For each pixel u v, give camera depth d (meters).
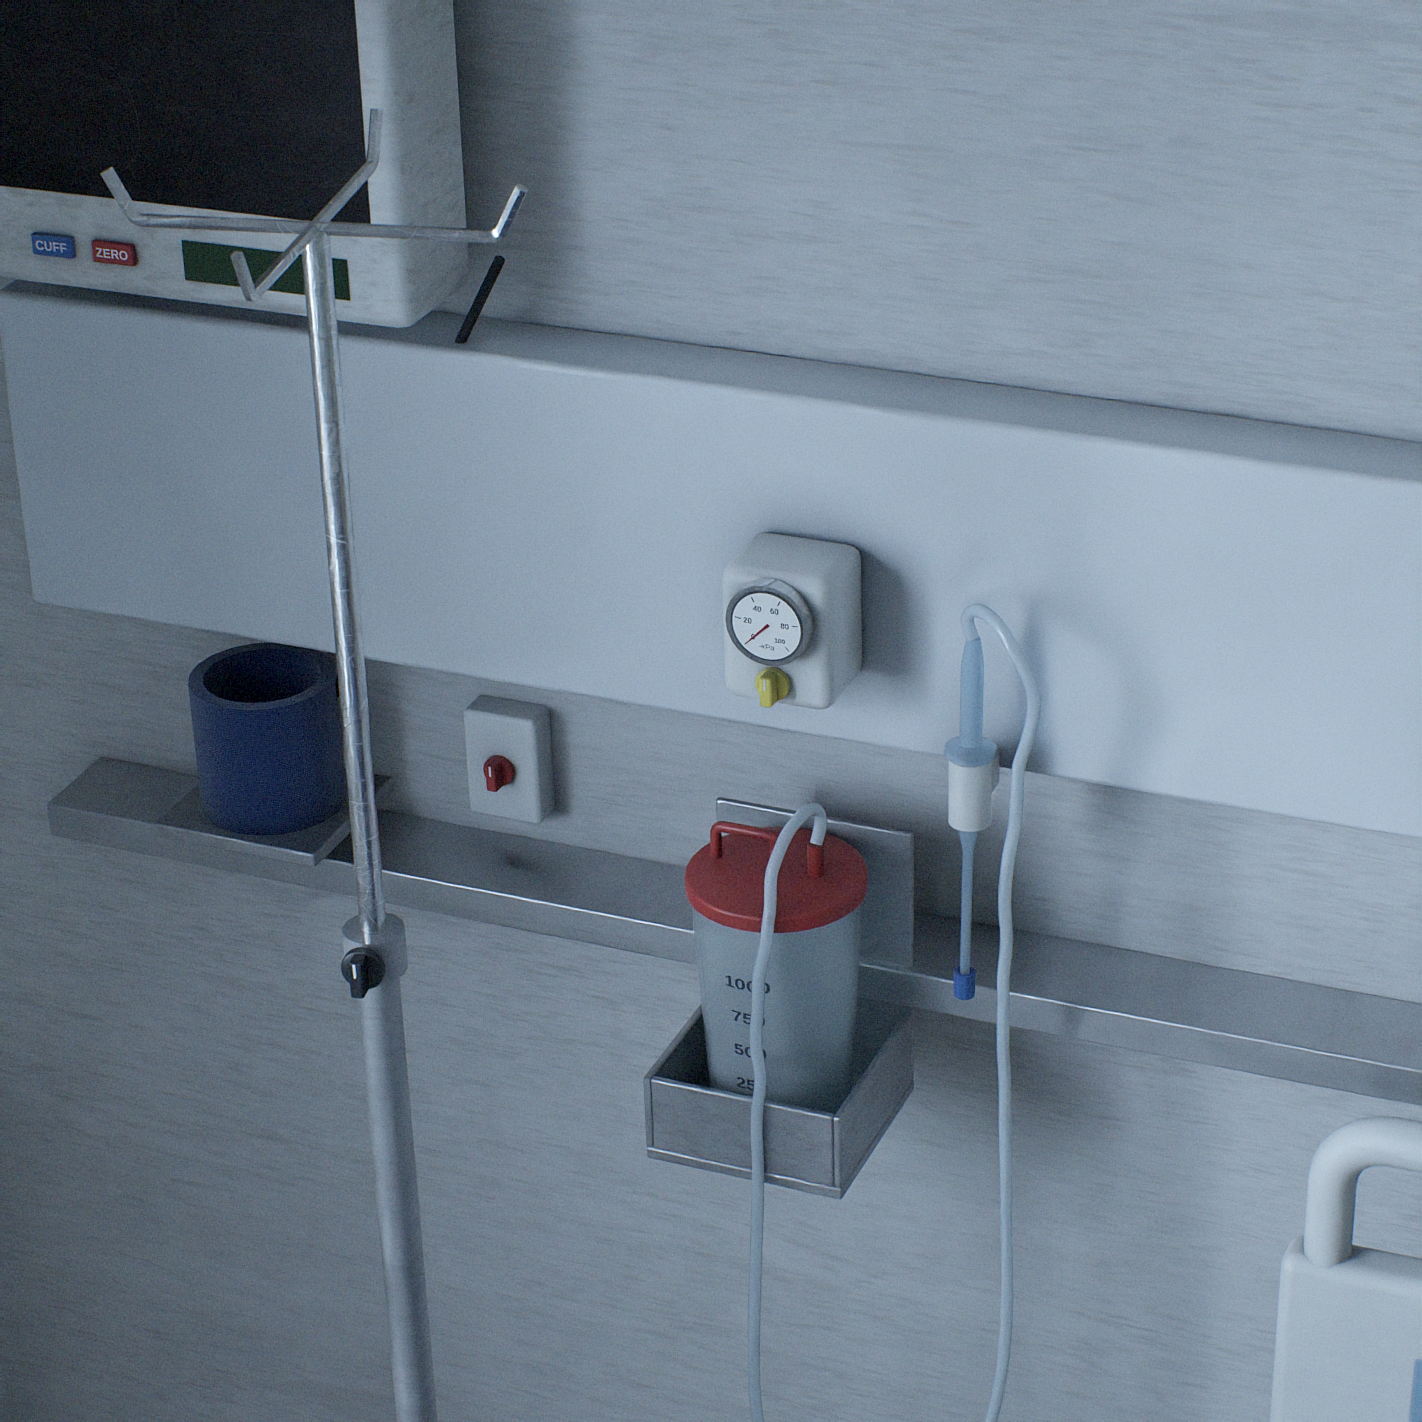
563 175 2.505
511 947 2.837
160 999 3.017
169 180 2.466
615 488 2.520
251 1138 3.047
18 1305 3.266
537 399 2.513
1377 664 2.342
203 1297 3.161
